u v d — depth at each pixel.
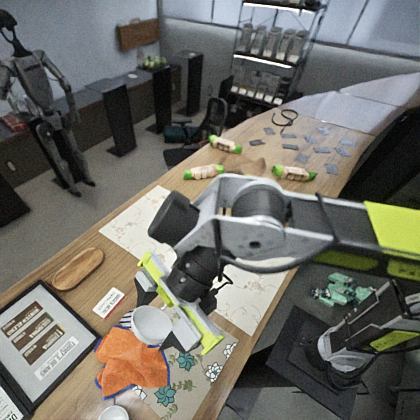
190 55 2.897
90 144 2.867
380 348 0.340
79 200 2.312
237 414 1.279
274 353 0.565
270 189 0.203
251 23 2.518
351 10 2.036
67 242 1.991
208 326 0.259
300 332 0.581
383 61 2.165
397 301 0.263
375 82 1.698
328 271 1.841
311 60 2.470
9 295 0.659
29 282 0.684
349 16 2.066
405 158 1.807
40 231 2.063
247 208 0.188
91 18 2.501
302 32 2.189
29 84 1.508
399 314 0.265
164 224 0.211
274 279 0.696
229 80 2.820
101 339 0.571
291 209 0.199
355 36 2.126
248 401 1.305
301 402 1.315
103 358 0.546
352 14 2.048
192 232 0.201
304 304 1.671
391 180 1.963
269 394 1.337
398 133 1.629
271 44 2.326
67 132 1.949
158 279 0.287
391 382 1.380
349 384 0.527
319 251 0.169
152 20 3.019
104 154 2.810
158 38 3.233
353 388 0.522
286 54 2.367
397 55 2.049
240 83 2.779
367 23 2.032
